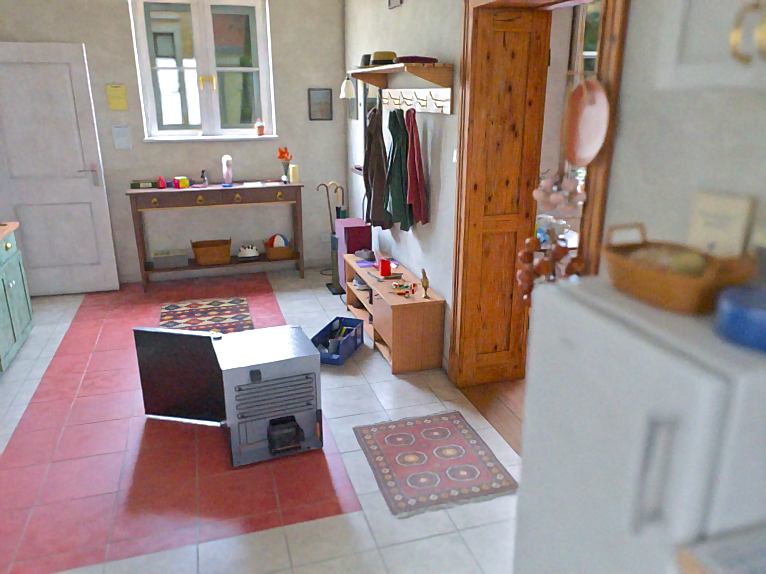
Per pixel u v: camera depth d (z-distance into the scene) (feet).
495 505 8.287
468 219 10.533
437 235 12.045
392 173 12.735
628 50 6.343
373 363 12.625
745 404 3.276
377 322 12.826
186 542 7.630
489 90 9.938
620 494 3.947
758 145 4.984
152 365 10.171
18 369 12.413
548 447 4.769
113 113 16.526
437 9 11.009
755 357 3.402
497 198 10.611
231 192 16.981
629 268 4.299
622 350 3.789
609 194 6.850
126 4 15.855
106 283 17.167
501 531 7.799
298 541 7.637
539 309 4.703
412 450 9.522
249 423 9.355
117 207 17.270
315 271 19.111
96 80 16.175
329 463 9.232
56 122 15.646
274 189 17.304
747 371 3.244
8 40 15.353
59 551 7.495
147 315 15.387
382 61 11.904
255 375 8.621
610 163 6.766
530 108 10.245
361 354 13.059
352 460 9.304
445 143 11.225
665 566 3.601
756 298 3.625
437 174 11.745
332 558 7.364
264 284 17.836
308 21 17.262
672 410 3.419
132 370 12.349
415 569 7.185
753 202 4.468
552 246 7.155
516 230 10.879
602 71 6.668
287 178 17.360
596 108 6.709
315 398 9.253
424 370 12.300
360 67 12.503
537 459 4.957
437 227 12.004
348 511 8.176
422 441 9.770
